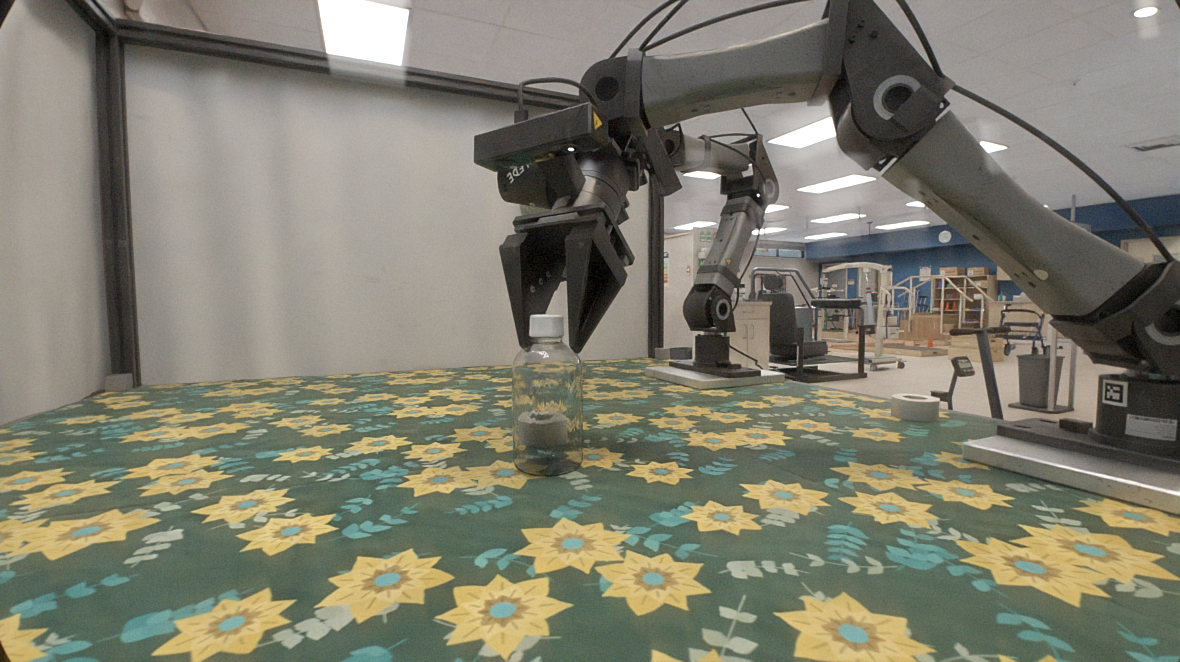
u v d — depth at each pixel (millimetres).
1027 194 394
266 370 953
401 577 262
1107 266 382
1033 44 3791
